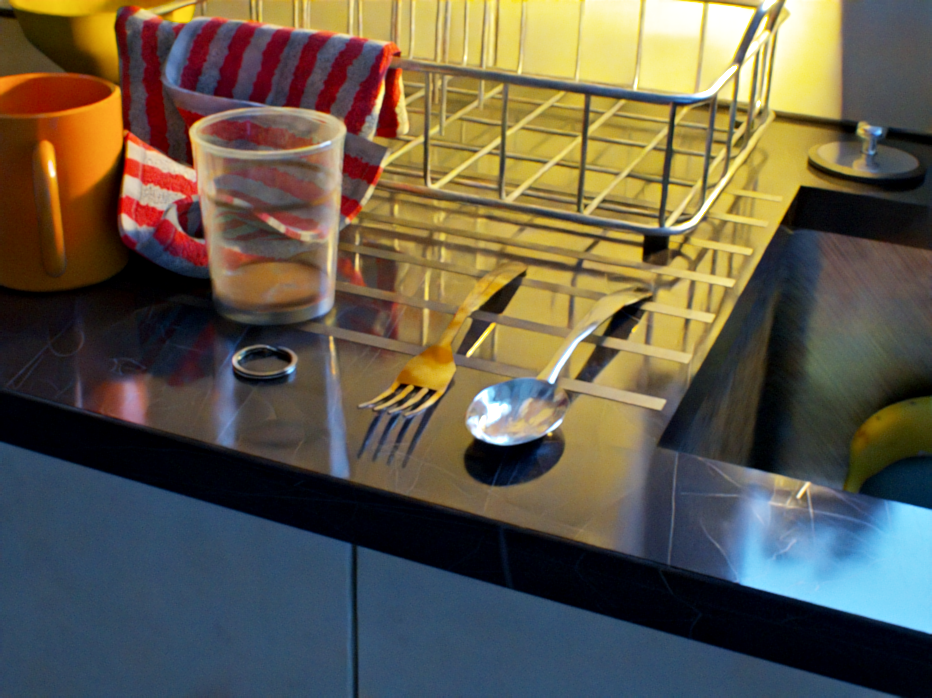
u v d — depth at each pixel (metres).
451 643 0.546
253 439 0.529
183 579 0.598
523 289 0.672
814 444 0.910
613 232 0.750
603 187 0.820
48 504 0.616
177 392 0.563
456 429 0.541
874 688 0.442
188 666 0.624
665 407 0.562
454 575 0.529
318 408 0.553
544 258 0.711
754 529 0.479
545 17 1.027
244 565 0.578
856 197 0.826
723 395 0.717
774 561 0.461
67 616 0.646
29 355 0.591
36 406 0.556
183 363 0.588
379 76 0.722
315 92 0.737
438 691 0.561
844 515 0.489
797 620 0.444
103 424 0.544
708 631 0.461
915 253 0.829
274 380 0.575
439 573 0.532
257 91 0.755
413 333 0.622
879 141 0.932
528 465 0.516
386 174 0.832
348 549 0.549
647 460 0.522
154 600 0.613
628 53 1.012
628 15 0.999
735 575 0.453
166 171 0.658
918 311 0.843
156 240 0.618
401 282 0.676
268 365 0.588
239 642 0.601
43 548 0.632
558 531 0.475
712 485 0.506
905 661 0.433
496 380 0.581
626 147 0.898
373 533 0.507
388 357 0.598
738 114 0.983
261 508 0.526
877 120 0.955
